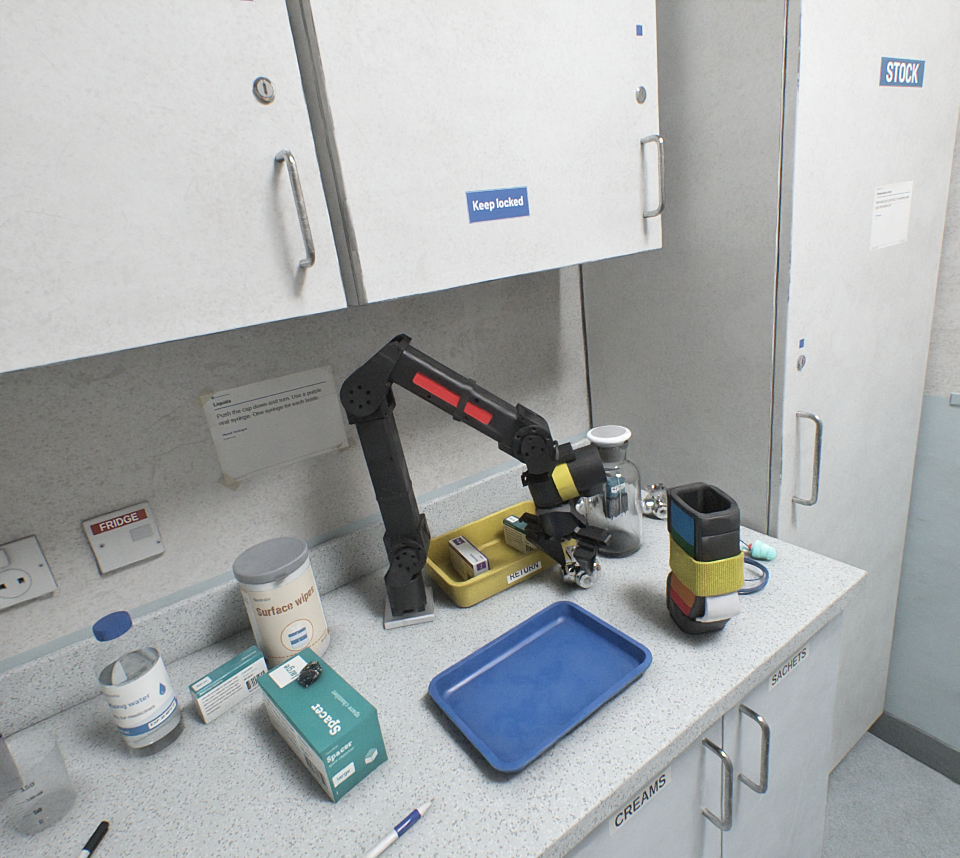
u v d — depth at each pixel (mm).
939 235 1112
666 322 1055
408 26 646
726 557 698
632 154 875
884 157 931
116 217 531
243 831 594
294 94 594
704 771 745
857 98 851
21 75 476
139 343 561
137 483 824
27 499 755
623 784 590
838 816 1376
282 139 596
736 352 952
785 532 998
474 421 784
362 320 966
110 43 503
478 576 888
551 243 821
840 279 930
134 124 524
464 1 677
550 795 585
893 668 1471
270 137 590
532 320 1170
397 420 1041
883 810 1375
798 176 806
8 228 490
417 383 769
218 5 542
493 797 591
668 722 649
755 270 884
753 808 859
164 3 519
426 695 739
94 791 668
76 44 491
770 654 725
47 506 769
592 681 720
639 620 820
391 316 994
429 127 684
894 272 1035
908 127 956
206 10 538
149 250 550
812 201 838
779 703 836
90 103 504
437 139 692
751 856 892
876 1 828
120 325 549
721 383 993
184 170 553
